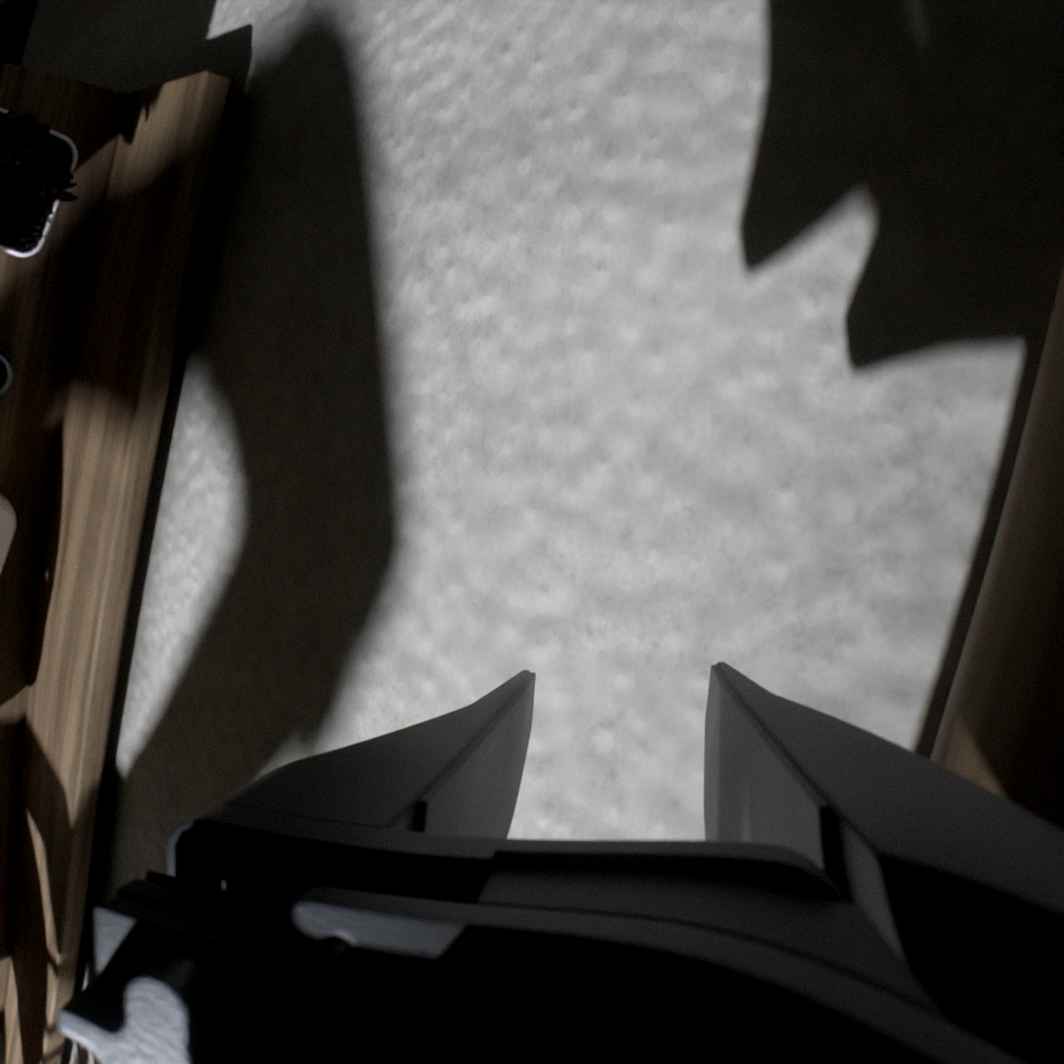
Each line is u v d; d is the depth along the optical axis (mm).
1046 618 76
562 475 217
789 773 61
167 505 439
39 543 542
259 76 423
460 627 239
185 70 520
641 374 200
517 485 231
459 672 235
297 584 320
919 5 133
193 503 412
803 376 157
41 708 513
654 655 177
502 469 238
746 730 81
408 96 307
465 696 230
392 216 305
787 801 61
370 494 291
